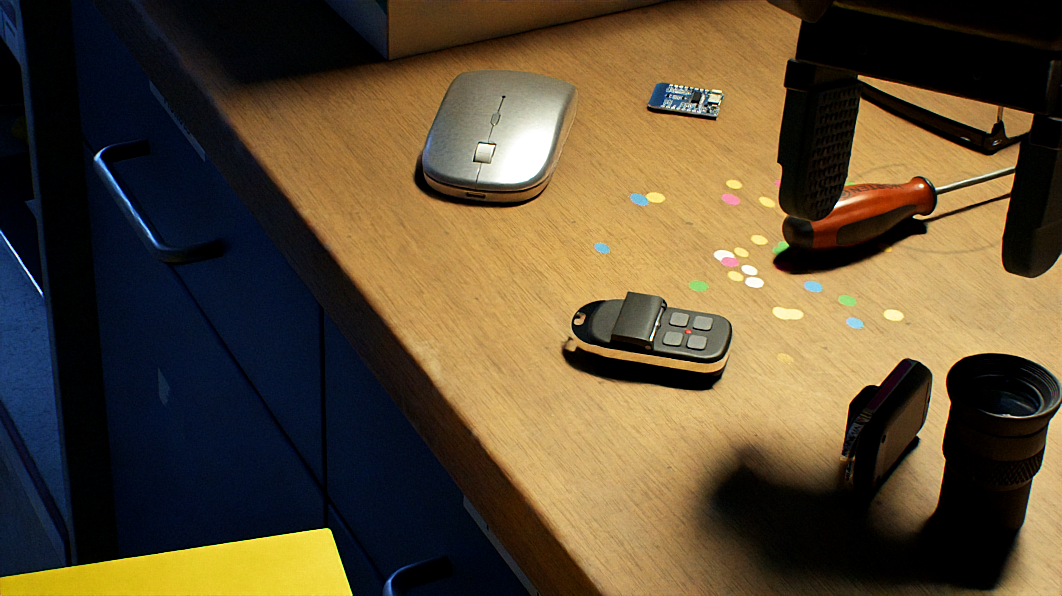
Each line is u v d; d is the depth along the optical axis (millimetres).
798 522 811
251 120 1051
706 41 1138
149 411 1419
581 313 903
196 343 1276
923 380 835
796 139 810
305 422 1119
